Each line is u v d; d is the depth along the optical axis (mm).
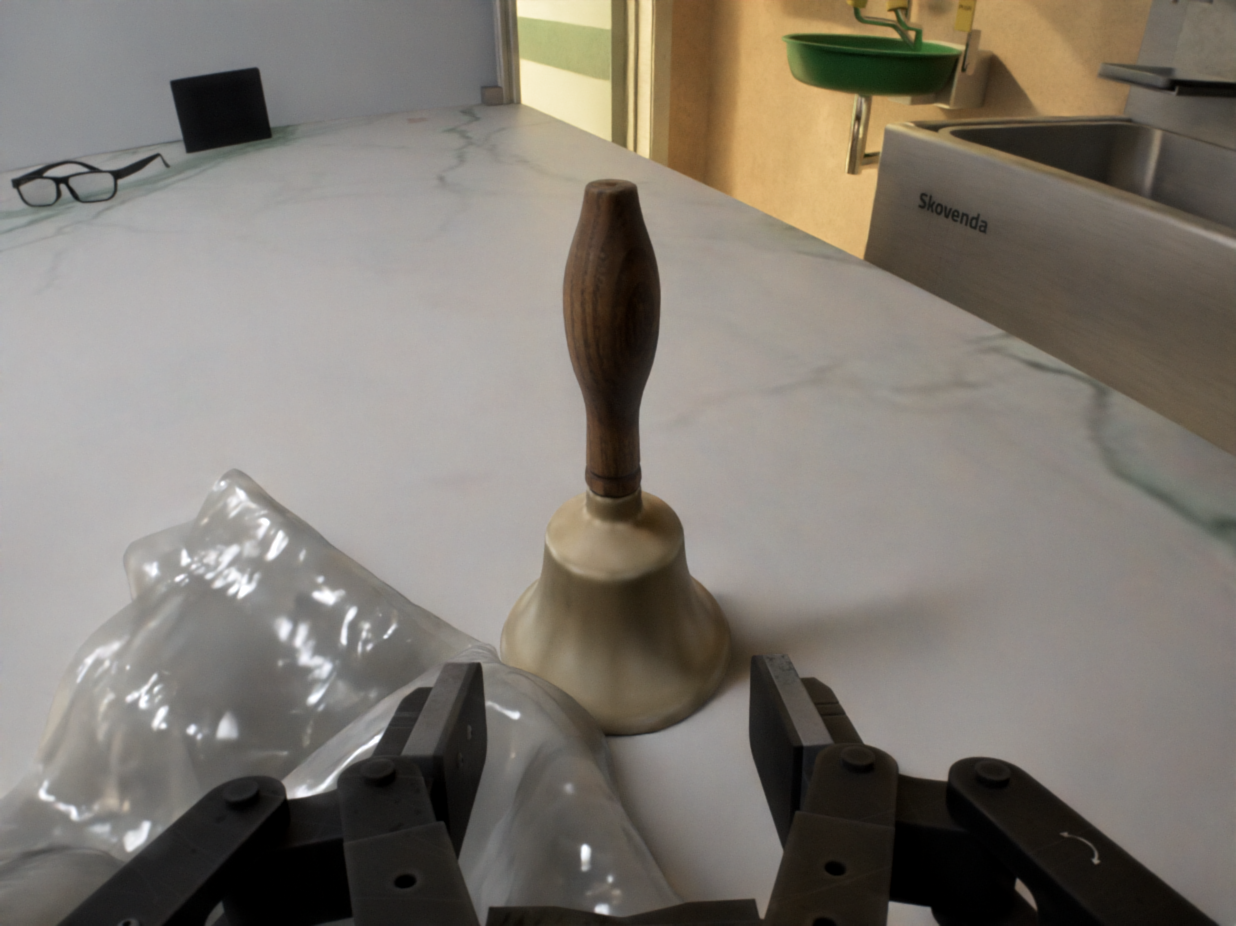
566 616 236
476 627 275
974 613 282
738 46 1875
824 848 83
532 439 377
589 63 2142
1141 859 199
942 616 281
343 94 1084
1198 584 294
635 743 236
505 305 512
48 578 288
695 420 394
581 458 364
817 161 1734
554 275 558
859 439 381
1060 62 1133
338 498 336
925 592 292
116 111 953
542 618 246
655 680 239
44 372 435
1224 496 344
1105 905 76
